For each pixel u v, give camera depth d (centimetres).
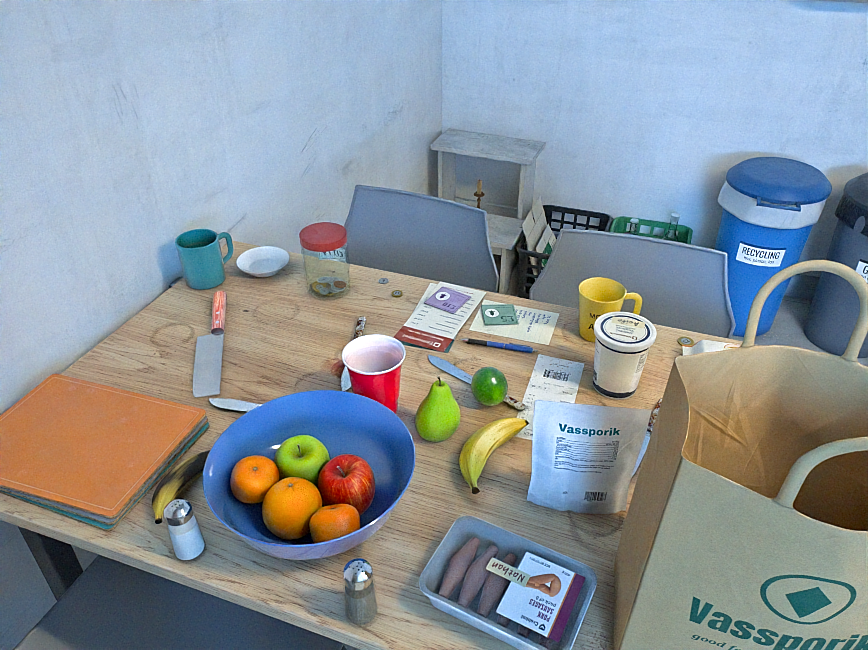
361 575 77.9
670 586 67.2
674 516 62.4
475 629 81.8
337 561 89.2
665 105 251.1
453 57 268.5
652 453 74.3
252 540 81.1
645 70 247.1
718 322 146.0
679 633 70.1
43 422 107.4
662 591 68.0
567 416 87.0
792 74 232.4
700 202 265.7
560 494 93.7
